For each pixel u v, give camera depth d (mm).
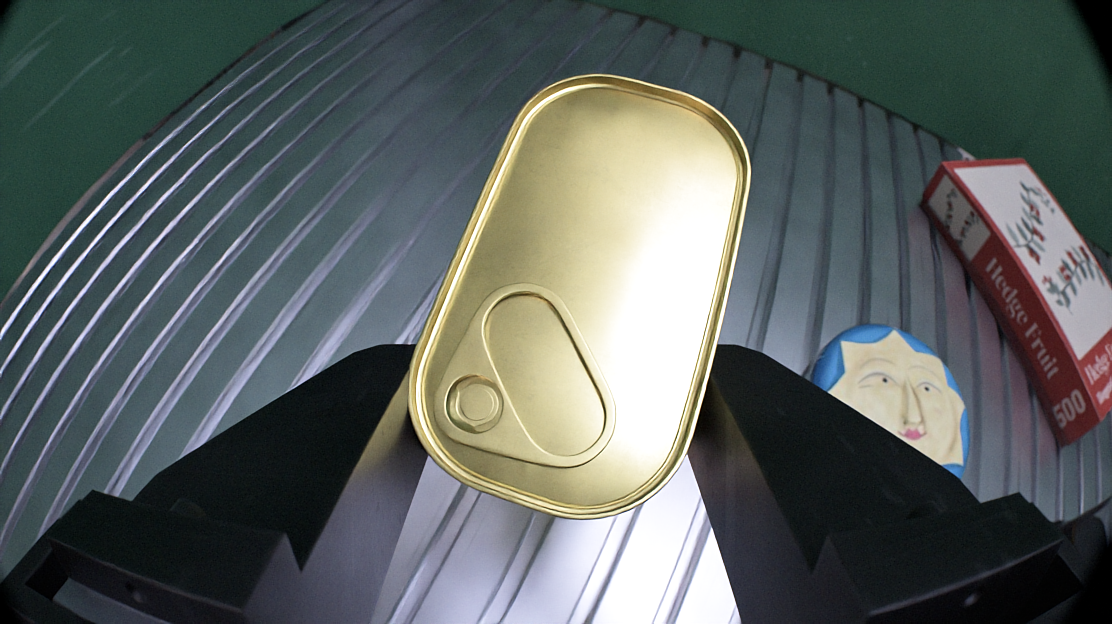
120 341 298
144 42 369
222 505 65
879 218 392
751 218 378
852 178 418
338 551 67
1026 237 325
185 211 363
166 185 379
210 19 433
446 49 504
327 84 467
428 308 336
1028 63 353
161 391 276
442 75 466
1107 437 270
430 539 245
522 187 126
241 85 464
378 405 95
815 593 51
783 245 366
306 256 340
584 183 126
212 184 382
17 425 244
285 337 304
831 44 486
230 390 284
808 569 54
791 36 500
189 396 276
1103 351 261
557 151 129
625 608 229
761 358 113
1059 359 270
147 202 368
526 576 237
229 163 393
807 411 90
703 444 109
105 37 324
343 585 67
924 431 200
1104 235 405
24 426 245
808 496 67
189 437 262
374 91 450
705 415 108
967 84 424
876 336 236
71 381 271
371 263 338
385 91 450
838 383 217
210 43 449
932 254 391
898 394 211
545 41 510
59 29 270
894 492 65
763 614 66
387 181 382
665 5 541
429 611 224
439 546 254
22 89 260
